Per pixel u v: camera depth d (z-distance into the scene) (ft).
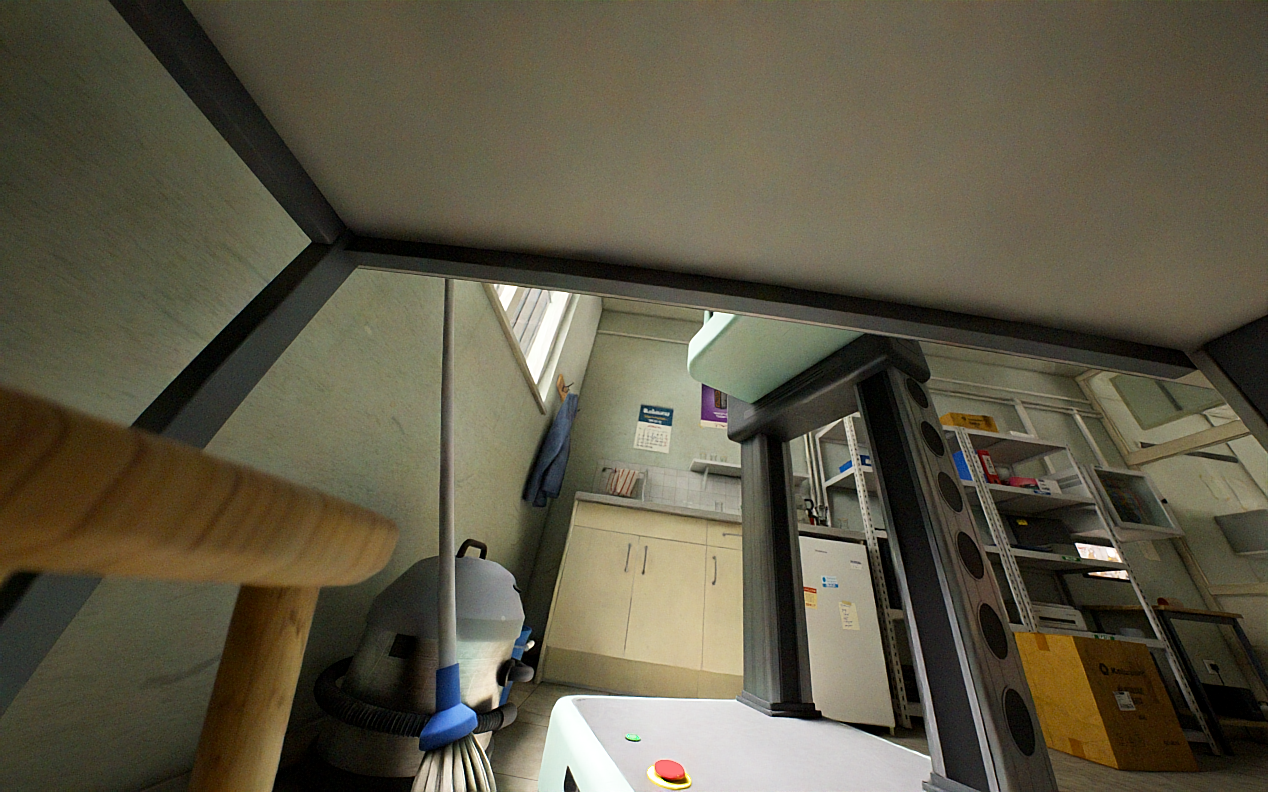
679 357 10.298
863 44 0.774
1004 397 10.002
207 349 1.083
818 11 0.739
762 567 2.346
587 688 4.879
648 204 1.197
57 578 0.759
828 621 5.101
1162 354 1.347
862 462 7.325
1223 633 6.972
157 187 1.208
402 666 1.922
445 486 1.857
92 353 1.113
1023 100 0.806
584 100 0.953
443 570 1.645
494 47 0.871
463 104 0.995
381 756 1.726
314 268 1.313
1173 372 1.352
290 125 1.093
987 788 1.070
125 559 0.222
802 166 1.024
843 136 0.941
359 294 2.196
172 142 1.225
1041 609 6.028
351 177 1.237
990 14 0.694
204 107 0.955
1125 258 1.091
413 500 3.039
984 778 1.085
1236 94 0.709
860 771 1.303
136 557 0.226
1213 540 8.112
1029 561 6.985
